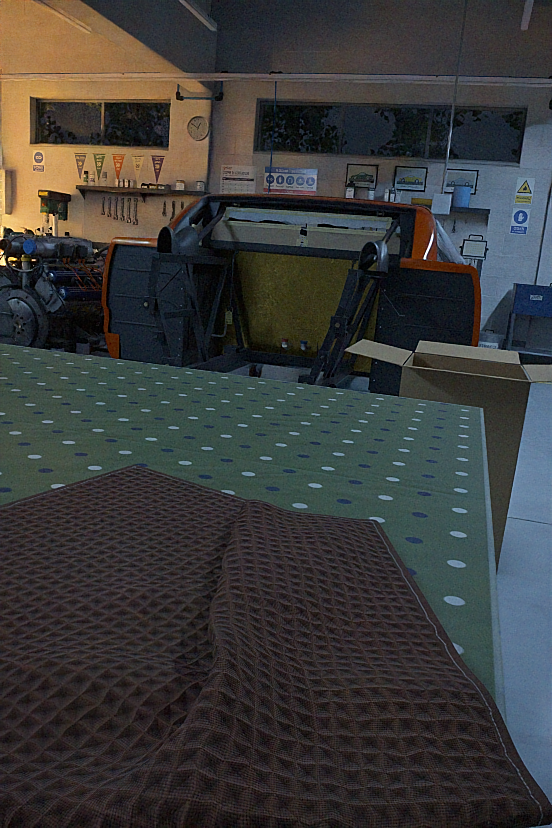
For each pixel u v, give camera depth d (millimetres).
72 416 734
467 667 318
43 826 202
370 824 215
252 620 322
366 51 7670
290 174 8221
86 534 432
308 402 912
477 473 650
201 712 235
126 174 8834
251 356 3755
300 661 303
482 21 7260
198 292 3459
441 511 538
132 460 600
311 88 7932
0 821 203
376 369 3132
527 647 1740
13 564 383
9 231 9129
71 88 8792
